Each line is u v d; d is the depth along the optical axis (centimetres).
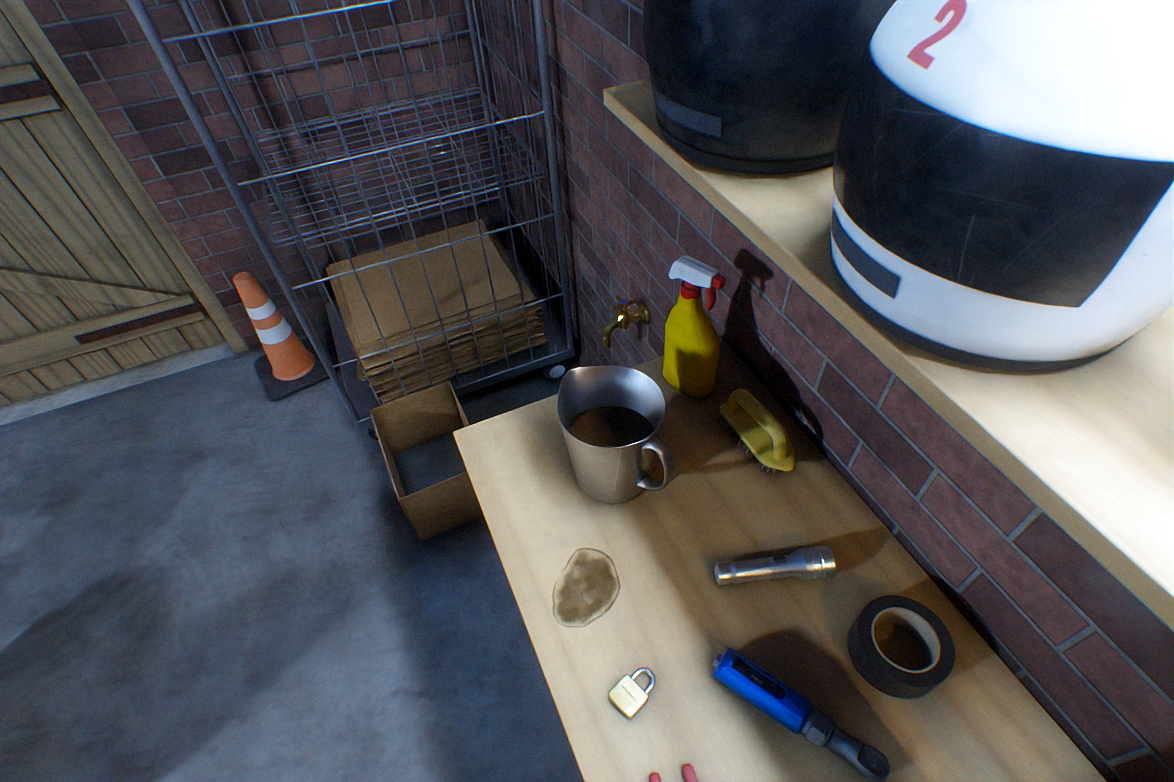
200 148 196.4
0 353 214.1
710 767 73.1
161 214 204.8
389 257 227.3
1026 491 38.7
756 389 111.7
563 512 96.6
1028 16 29.9
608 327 152.5
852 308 48.0
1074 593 66.5
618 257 159.3
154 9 169.2
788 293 96.0
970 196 33.9
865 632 78.0
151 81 179.7
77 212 196.7
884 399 83.9
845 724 75.5
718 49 51.9
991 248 34.8
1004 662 79.8
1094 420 40.0
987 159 32.4
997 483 71.0
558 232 185.1
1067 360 41.0
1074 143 30.0
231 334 244.8
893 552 90.0
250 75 188.6
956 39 32.5
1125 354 43.7
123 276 215.7
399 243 247.8
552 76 159.0
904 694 76.0
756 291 104.3
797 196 58.7
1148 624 59.9
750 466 100.9
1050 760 72.2
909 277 40.0
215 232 215.8
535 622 85.3
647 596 87.1
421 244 233.3
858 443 92.6
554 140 164.1
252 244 223.9
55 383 231.7
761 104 53.9
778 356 104.9
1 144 177.4
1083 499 36.3
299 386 235.4
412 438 213.5
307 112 202.0
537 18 141.5
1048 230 32.7
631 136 128.3
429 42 196.9
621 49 119.5
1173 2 27.0
